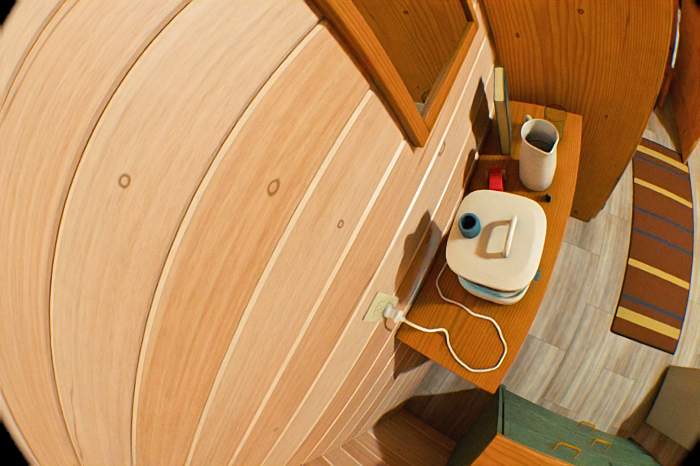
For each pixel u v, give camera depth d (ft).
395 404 3.680
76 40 0.205
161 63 0.443
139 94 0.433
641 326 2.225
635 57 0.842
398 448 2.901
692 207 1.753
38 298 0.270
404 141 1.358
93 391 0.416
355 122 1.043
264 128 0.761
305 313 1.200
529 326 1.582
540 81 2.052
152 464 0.603
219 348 0.869
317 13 0.710
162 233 0.609
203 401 0.850
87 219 0.410
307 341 1.283
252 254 0.881
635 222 2.928
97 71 0.307
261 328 1.014
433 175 1.729
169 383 0.703
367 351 1.899
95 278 0.452
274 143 0.808
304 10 0.672
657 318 1.991
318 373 1.478
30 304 0.237
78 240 0.394
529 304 1.649
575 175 1.726
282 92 0.757
